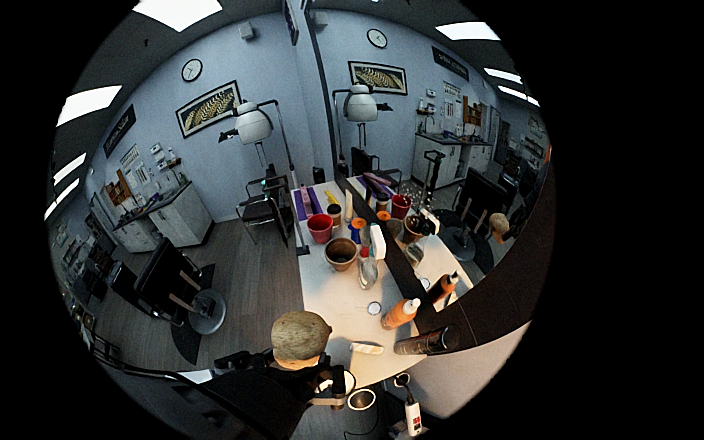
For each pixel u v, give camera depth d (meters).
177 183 1.912
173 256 0.722
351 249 0.487
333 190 0.949
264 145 1.848
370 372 0.189
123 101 0.741
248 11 0.604
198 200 2.068
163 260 0.623
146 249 1.906
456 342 0.064
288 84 1.428
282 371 0.086
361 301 0.384
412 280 0.305
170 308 0.559
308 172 2.148
